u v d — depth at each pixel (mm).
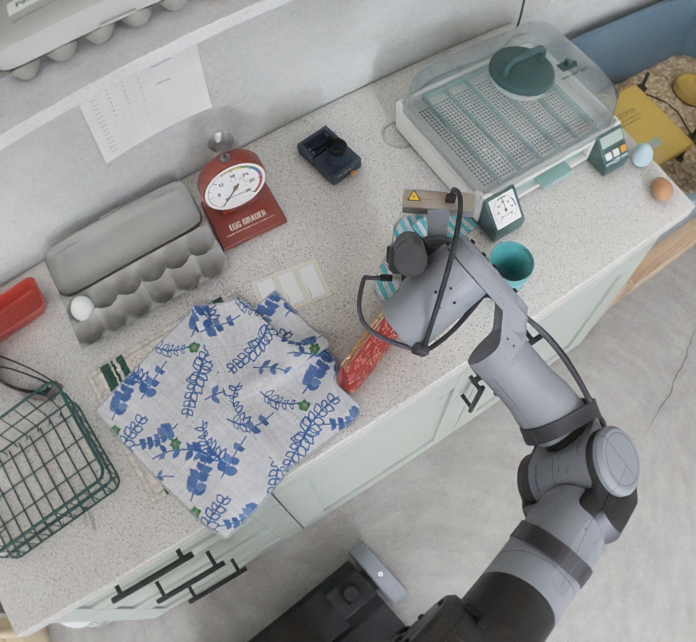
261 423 1050
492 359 680
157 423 1056
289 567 1827
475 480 1922
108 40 693
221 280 1164
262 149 1277
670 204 1227
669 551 1821
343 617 1594
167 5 690
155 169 1190
